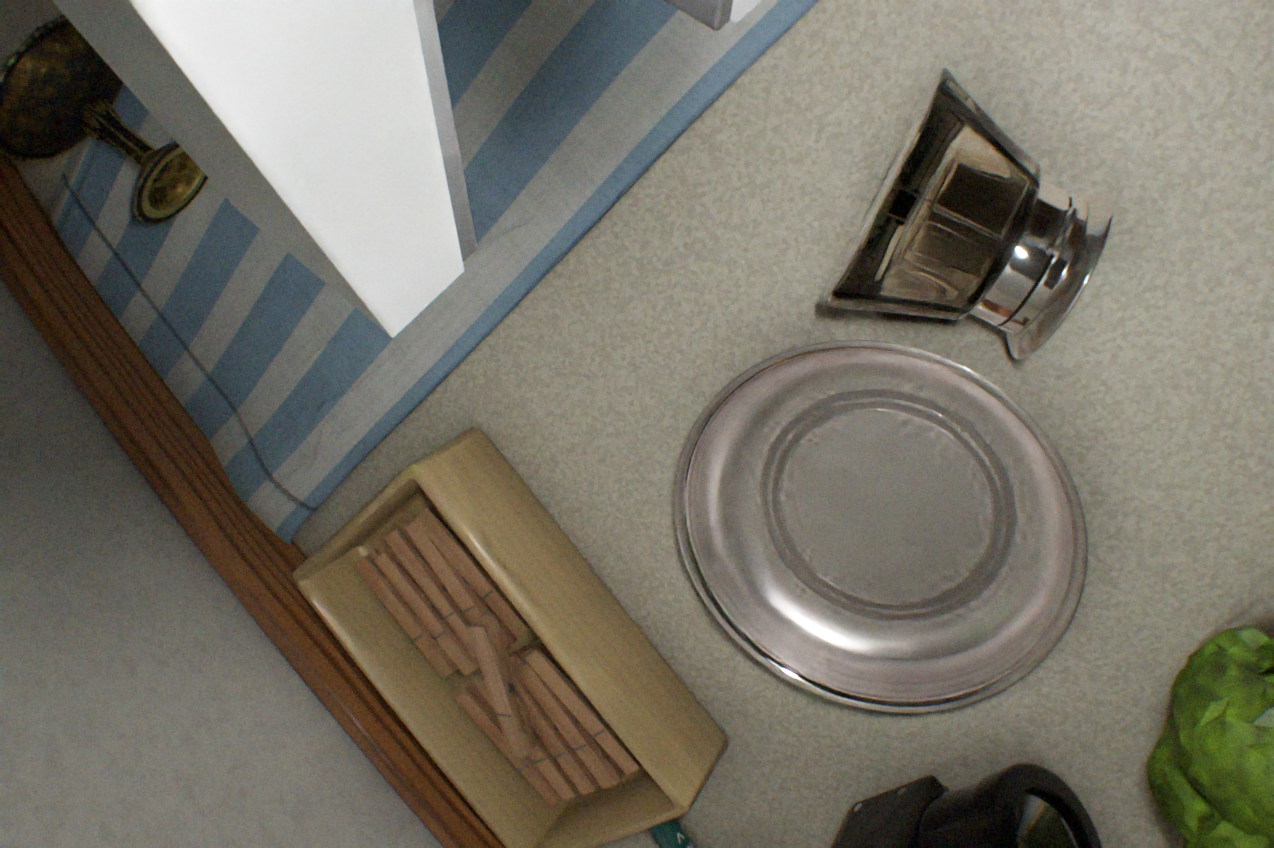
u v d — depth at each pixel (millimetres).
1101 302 307
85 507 484
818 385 363
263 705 489
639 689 422
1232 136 272
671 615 435
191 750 451
